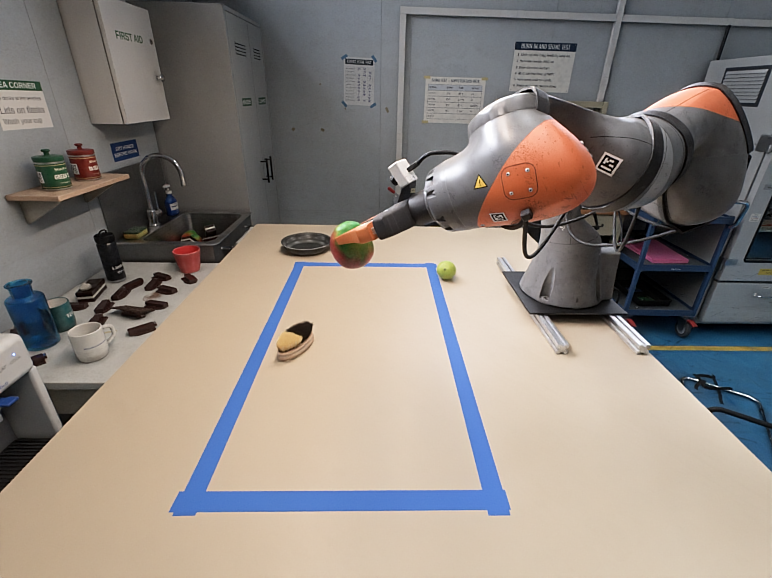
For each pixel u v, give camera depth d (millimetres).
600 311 1126
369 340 1027
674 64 2704
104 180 1494
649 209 735
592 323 1135
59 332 1261
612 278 1171
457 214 518
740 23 2585
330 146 2878
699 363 2460
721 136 602
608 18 2554
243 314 1128
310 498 626
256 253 1547
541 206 459
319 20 2542
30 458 992
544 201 454
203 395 828
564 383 894
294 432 745
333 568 535
